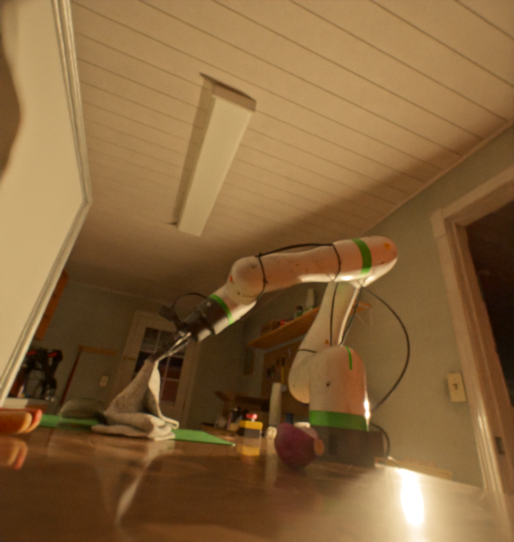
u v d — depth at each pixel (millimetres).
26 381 3313
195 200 2017
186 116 1539
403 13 1075
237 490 275
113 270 3415
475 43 1132
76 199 1256
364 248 882
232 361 4225
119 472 289
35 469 261
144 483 259
